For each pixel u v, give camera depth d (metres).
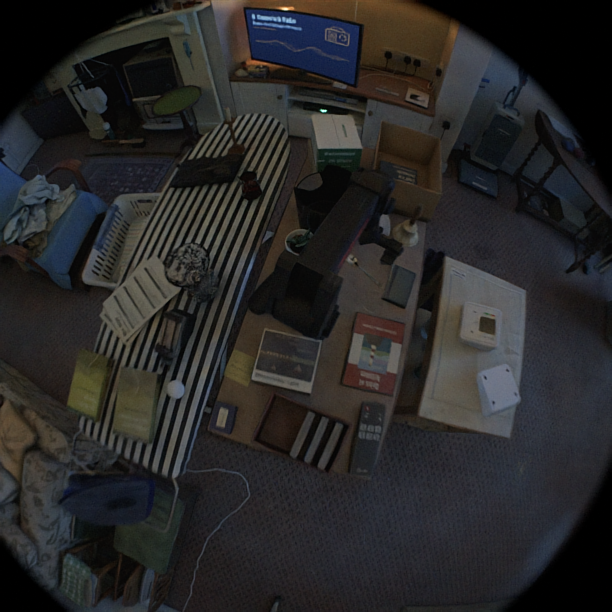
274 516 1.351
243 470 1.417
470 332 0.765
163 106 1.423
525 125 1.316
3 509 0.785
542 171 1.579
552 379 1.411
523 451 1.327
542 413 1.368
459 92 1.152
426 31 1.036
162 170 1.910
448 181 1.780
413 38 1.130
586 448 1.259
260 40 1.233
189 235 0.856
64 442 1.035
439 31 0.994
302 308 0.442
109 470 1.393
